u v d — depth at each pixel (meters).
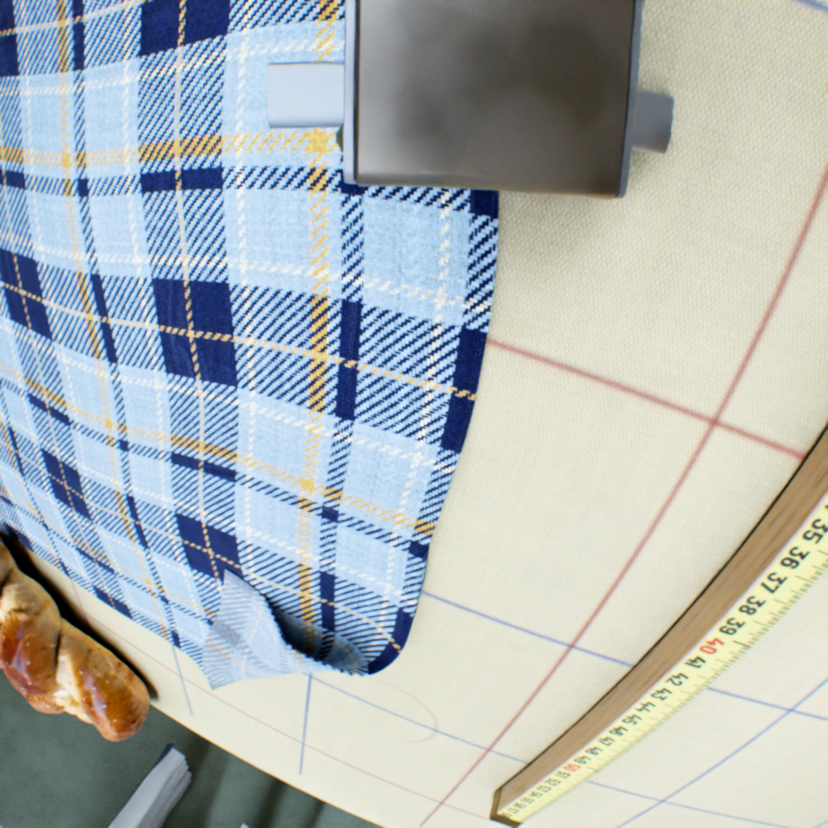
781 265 0.095
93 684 0.292
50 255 0.166
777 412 0.109
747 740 0.163
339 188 0.121
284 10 0.103
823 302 0.095
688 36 0.082
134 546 0.236
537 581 0.157
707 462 0.122
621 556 0.143
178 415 0.177
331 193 0.122
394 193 0.117
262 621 0.210
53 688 0.290
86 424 0.204
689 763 0.179
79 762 1.284
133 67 0.121
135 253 0.151
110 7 0.114
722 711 0.159
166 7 0.110
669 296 0.108
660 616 0.148
